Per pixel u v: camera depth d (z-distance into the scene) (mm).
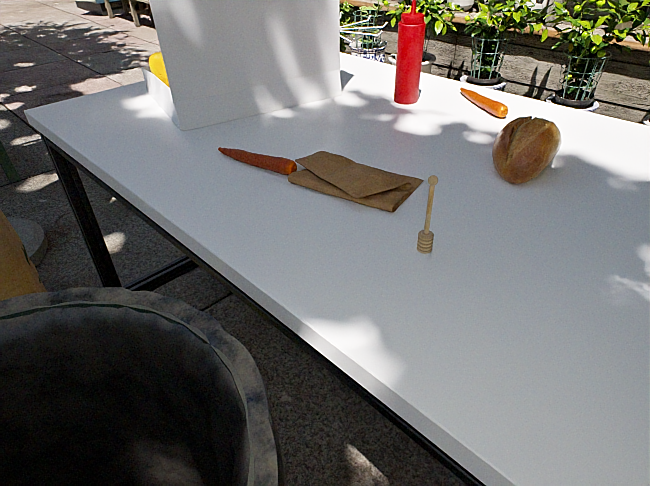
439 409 436
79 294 527
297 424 1290
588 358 480
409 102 1048
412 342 501
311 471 1186
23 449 583
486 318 526
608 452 402
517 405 438
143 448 651
